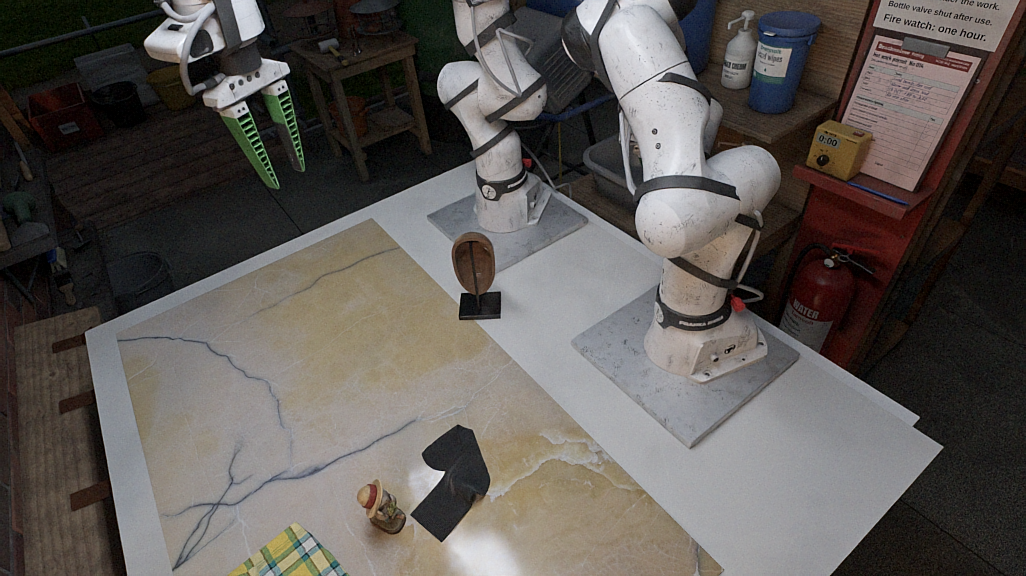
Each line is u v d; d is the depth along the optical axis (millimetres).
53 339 1572
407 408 1028
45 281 2097
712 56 1616
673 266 894
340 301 1265
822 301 1474
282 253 1426
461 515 863
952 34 1111
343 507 895
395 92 3931
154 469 981
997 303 2226
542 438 955
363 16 3116
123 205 3465
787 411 951
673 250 773
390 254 1376
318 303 1267
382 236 1435
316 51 3082
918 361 2056
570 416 982
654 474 890
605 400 1003
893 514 1660
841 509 821
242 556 851
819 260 1516
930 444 882
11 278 1747
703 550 795
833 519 812
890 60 1214
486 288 1141
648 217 771
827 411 944
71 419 1354
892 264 1437
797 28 1211
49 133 4072
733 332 966
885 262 1450
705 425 926
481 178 1303
